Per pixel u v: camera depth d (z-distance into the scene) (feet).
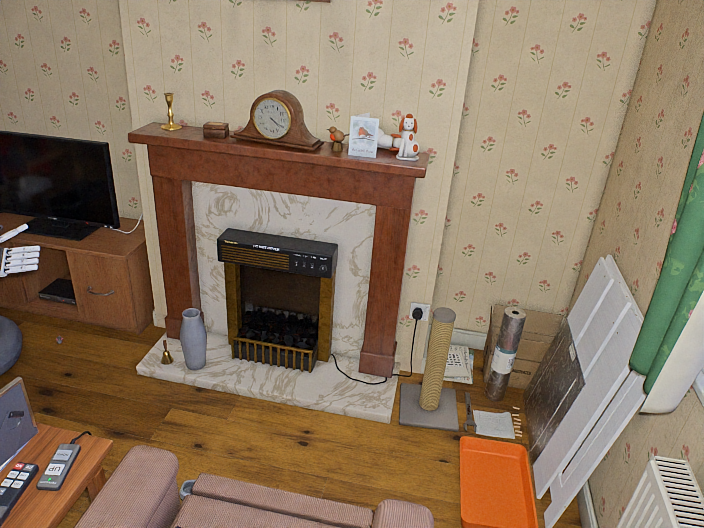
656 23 6.430
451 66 6.452
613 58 6.919
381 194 6.932
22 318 9.223
